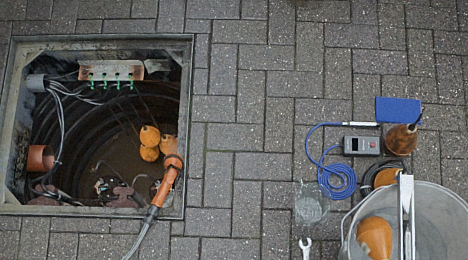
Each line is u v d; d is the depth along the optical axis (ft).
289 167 4.514
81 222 4.447
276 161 4.525
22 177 4.988
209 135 4.570
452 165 4.508
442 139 4.552
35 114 5.794
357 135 4.559
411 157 4.534
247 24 4.744
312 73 4.657
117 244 4.414
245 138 4.562
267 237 4.415
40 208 4.582
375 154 4.445
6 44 4.750
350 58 4.685
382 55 4.686
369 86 4.639
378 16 4.765
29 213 4.465
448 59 4.680
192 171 4.520
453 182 4.483
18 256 4.411
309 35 4.723
